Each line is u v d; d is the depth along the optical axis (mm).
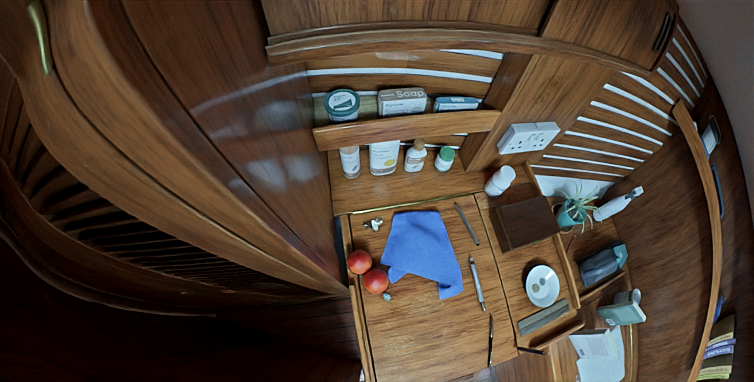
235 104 123
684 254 414
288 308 1201
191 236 147
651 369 400
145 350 388
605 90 426
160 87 60
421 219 618
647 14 129
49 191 64
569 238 815
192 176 89
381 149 572
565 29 191
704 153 239
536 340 487
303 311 1198
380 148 569
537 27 207
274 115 203
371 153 596
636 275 689
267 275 341
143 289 384
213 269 262
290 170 241
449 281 548
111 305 496
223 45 107
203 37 86
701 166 265
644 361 484
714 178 202
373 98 530
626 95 421
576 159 706
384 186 671
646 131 500
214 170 95
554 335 477
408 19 197
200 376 427
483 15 196
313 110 514
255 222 143
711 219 207
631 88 390
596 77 381
